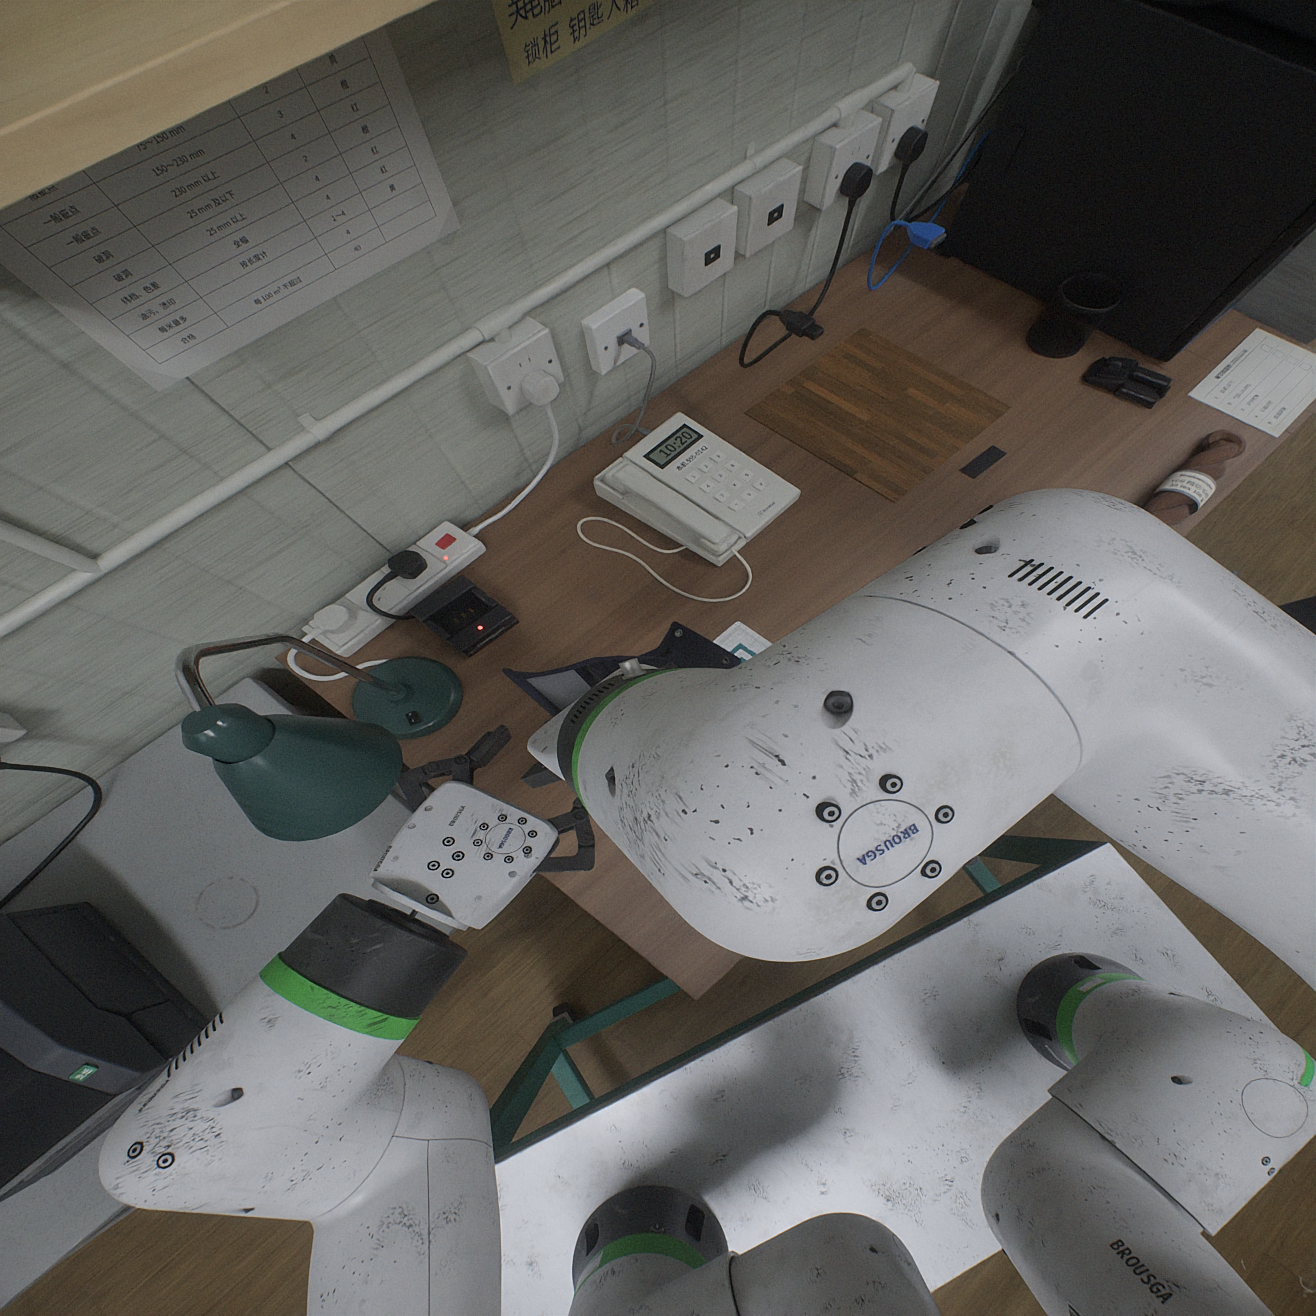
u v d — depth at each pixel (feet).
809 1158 2.307
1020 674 0.593
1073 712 0.606
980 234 3.183
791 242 3.003
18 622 1.813
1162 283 2.869
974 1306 3.949
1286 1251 4.039
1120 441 3.039
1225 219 2.548
